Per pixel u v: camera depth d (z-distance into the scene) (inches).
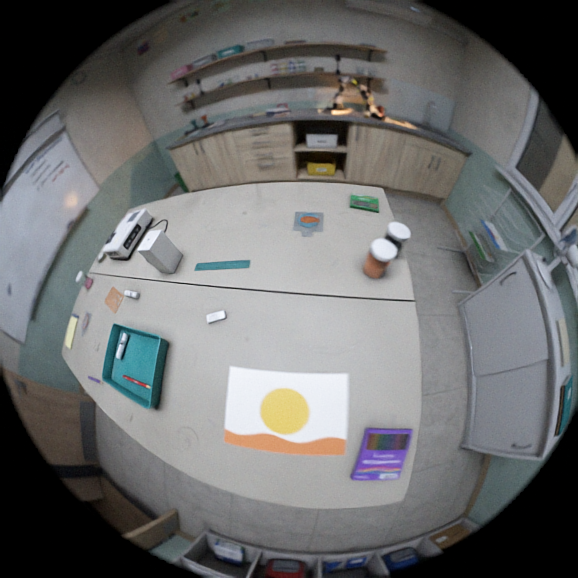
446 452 23.18
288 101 54.68
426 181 59.43
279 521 18.42
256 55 33.01
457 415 28.34
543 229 14.58
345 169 67.65
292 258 22.03
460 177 49.89
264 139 56.63
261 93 51.03
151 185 76.87
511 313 21.79
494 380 22.74
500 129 17.41
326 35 22.82
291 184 30.79
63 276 32.22
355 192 28.38
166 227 28.35
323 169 69.48
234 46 25.05
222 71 38.41
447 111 37.85
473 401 26.76
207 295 20.39
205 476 9.84
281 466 10.93
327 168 68.80
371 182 67.95
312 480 9.95
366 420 12.65
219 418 13.48
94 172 37.06
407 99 41.76
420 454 25.40
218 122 58.99
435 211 67.37
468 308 38.96
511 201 25.59
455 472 17.76
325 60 34.69
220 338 17.66
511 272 21.94
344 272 20.49
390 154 54.18
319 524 17.26
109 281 23.77
